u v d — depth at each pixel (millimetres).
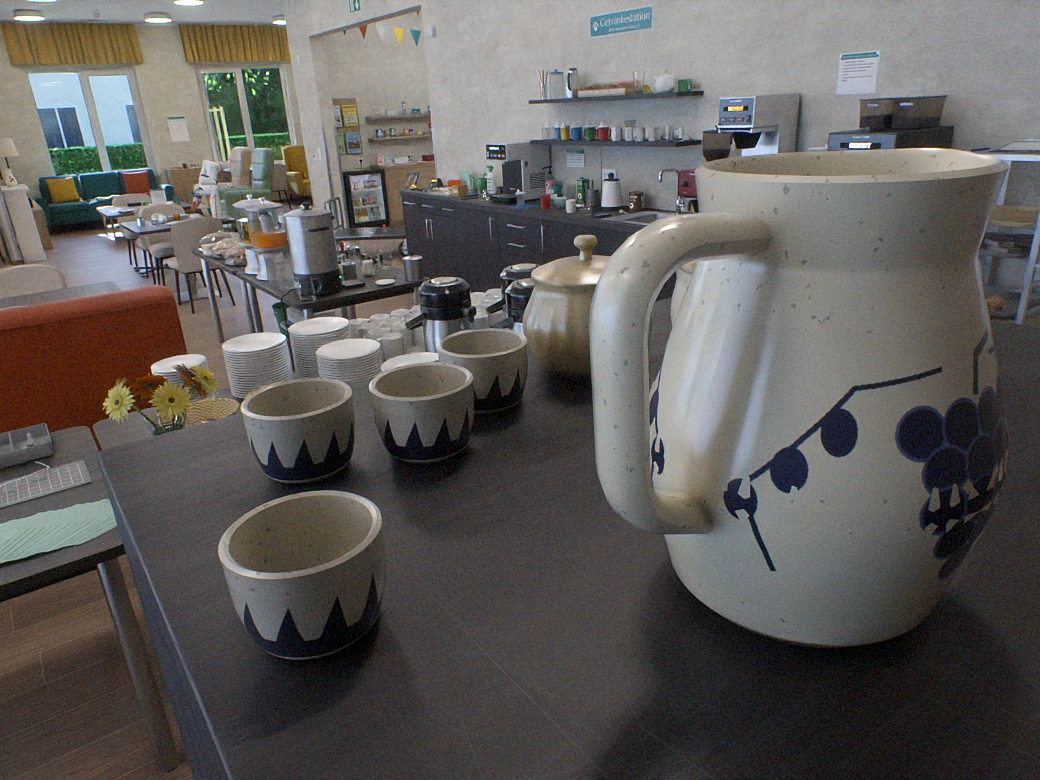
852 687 245
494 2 6102
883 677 248
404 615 291
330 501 298
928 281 212
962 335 218
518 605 294
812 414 219
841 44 3850
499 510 363
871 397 214
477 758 226
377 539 269
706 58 4552
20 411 2950
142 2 10528
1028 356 524
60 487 1976
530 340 519
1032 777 210
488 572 315
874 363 213
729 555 247
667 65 4811
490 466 407
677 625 278
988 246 3124
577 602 294
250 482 404
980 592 287
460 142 7075
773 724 232
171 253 7409
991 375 228
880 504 218
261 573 247
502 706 245
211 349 5622
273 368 2481
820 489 220
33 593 2788
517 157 5803
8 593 1584
